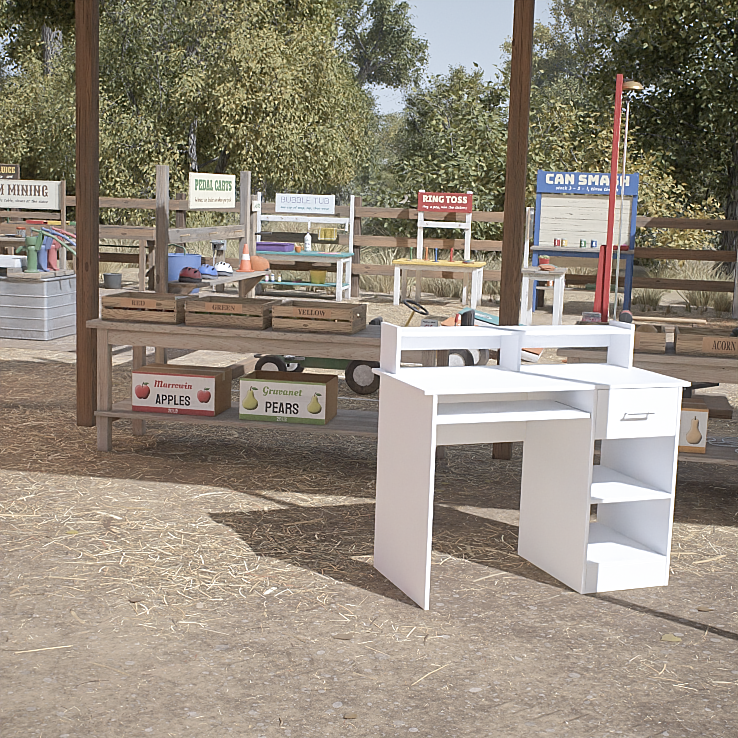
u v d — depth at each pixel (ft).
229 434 22.738
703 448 18.951
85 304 22.651
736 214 72.450
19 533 15.943
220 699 11.008
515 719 10.795
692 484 19.965
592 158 64.647
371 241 51.823
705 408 18.911
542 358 34.804
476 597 14.028
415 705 11.021
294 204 51.730
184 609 13.308
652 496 14.413
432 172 63.555
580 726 10.694
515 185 20.637
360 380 27.561
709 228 48.763
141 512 17.162
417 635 12.765
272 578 14.465
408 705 11.016
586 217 49.136
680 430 18.976
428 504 13.369
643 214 69.171
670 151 69.020
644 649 12.575
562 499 14.631
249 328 20.166
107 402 20.797
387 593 14.065
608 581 14.371
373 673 11.721
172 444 21.700
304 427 20.000
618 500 14.247
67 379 28.377
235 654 12.064
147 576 14.381
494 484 19.518
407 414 13.887
